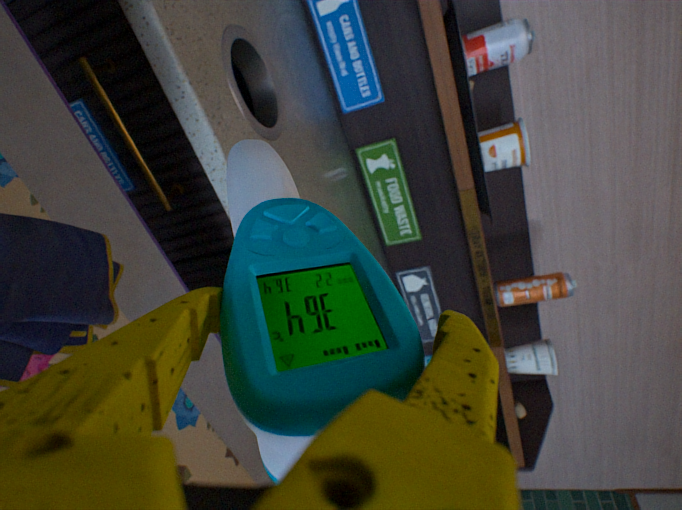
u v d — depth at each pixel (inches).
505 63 26.32
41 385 2.37
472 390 2.73
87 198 14.94
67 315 12.49
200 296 3.75
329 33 35.87
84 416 2.13
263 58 25.52
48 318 11.91
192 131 18.97
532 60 34.74
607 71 34.04
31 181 13.09
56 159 14.05
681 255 41.28
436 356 3.09
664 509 59.63
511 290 34.79
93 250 13.95
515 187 40.14
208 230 23.73
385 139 40.18
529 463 44.84
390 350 3.58
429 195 42.43
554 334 49.85
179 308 3.47
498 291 35.17
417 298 49.79
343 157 38.69
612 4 31.55
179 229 24.05
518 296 34.62
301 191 27.56
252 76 26.31
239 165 6.52
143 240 17.11
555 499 65.40
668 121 35.09
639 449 57.78
